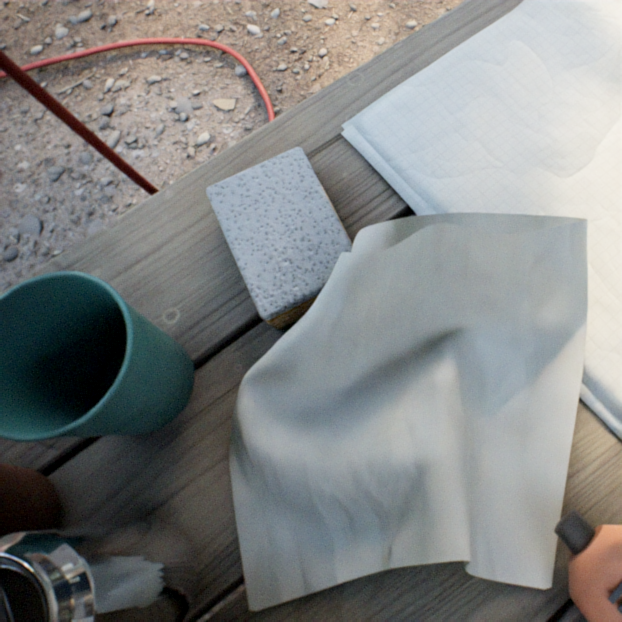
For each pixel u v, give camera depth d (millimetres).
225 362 372
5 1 891
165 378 320
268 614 320
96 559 243
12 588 218
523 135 434
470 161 424
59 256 395
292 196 380
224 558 330
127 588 252
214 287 390
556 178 421
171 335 377
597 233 406
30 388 306
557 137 434
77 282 295
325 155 429
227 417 359
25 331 303
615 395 365
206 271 394
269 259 364
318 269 362
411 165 421
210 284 390
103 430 294
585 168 425
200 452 351
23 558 222
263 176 385
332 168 425
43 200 770
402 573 330
